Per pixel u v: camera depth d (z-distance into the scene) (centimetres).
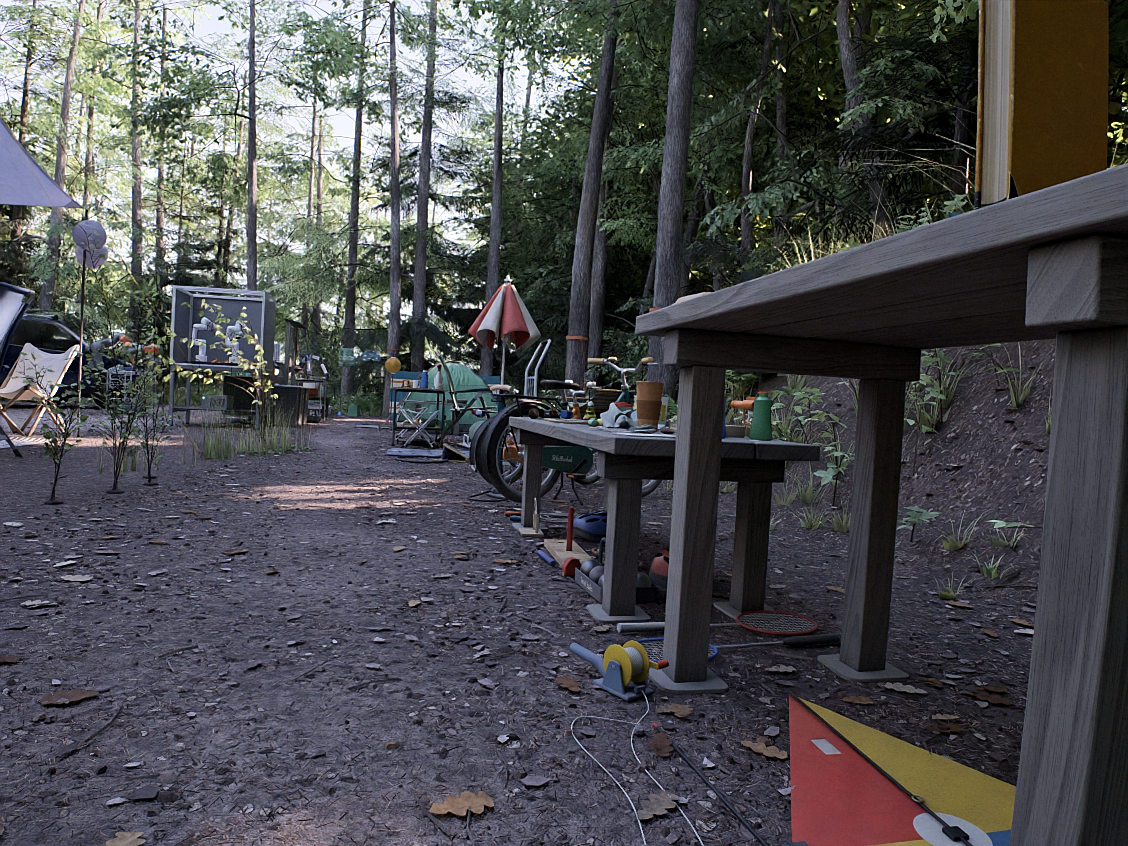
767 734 118.2
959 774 105.6
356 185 1822.2
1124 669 54.9
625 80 1436.2
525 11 1220.5
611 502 184.3
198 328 894.3
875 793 99.8
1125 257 53.2
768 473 190.5
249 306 977.4
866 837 88.8
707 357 137.8
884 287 82.6
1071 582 57.5
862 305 96.9
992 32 62.2
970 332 117.9
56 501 296.6
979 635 178.2
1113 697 54.7
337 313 3656.5
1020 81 59.9
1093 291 53.0
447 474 498.6
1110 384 54.9
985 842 87.6
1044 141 61.4
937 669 152.0
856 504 152.4
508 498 361.6
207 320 899.2
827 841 87.8
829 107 1366.2
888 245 74.6
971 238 63.3
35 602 163.2
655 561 222.1
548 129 1543.3
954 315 100.4
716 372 138.2
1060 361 59.5
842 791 100.2
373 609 177.3
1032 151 60.8
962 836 88.0
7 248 1648.7
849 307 99.4
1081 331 57.7
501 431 354.7
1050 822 57.5
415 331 1755.3
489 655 149.8
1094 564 55.5
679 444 142.1
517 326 719.7
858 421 153.0
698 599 139.3
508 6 1206.1
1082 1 63.0
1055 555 59.2
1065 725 57.0
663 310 139.1
